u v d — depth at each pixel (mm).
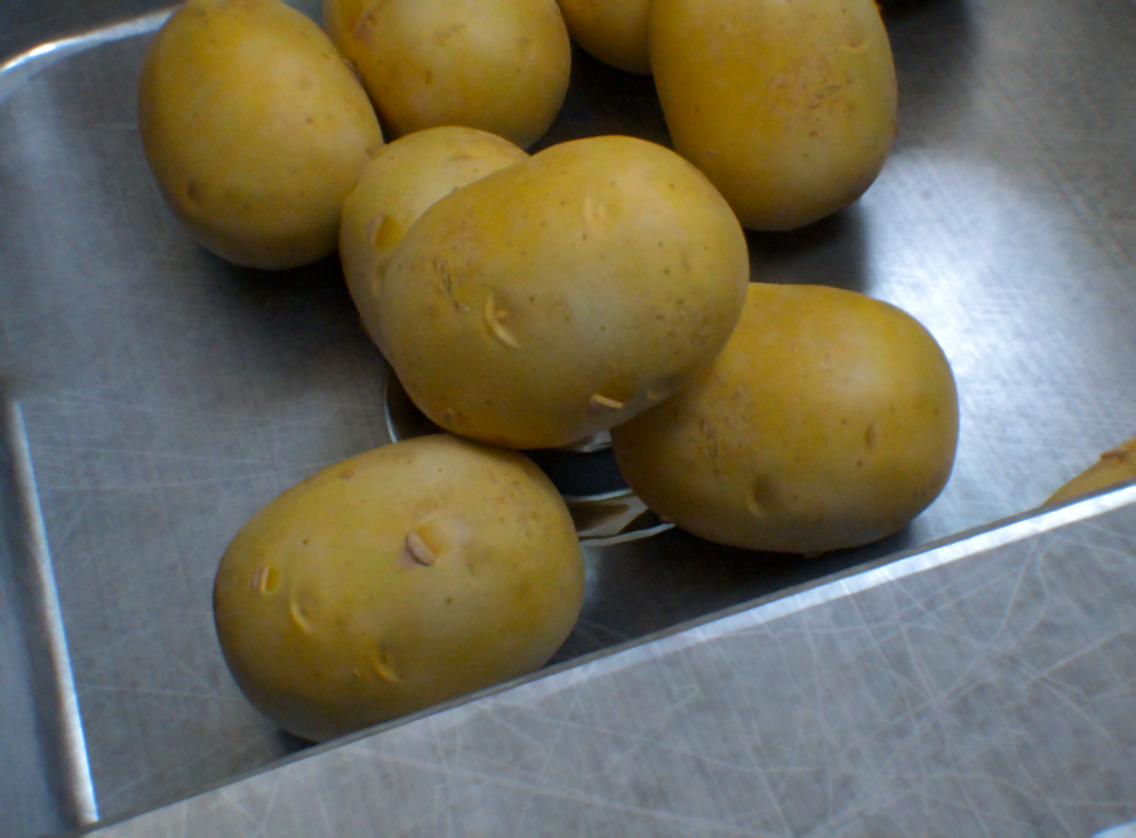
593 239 369
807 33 473
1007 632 194
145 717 430
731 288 381
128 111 565
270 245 486
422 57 497
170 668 438
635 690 192
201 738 426
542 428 388
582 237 370
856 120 478
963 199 517
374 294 447
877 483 408
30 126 563
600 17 523
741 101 477
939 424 412
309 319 506
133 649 442
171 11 590
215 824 186
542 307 372
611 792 185
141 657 441
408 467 393
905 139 534
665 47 488
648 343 373
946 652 193
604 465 467
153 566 457
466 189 400
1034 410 469
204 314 509
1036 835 179
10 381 498
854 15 479
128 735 428
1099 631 193
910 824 181
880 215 516
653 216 372
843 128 477
